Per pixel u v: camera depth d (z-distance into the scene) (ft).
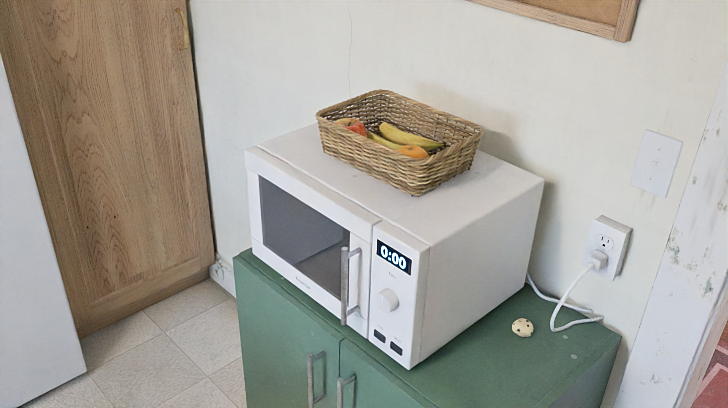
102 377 7.625
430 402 3.924
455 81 4.790
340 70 5.692
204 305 8.733
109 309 7.991
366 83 5.506
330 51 5.701
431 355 4.233
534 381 4.065
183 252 8.447
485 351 4.275
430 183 4.051
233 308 8.696
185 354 7.967
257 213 4.755
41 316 6.806
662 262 4.016
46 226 6.450
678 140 3.725
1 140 5.819
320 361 4.622
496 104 4.591
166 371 7.727
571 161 4.307
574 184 4.353
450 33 4.668
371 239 3.864
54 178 6.832
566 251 4.596
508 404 3.905
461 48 4.643
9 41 6.006
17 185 6.081
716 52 3.428
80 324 7.784
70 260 7.348
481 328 4.459
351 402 4.502
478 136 4.167
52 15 6.178
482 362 4.191
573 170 4.320
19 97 6.264
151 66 7.092
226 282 8.918
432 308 3.929
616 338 4.408
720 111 3.460
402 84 5.199
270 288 4.791
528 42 4.229
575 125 4.191
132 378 7.623
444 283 3.908
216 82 7.325
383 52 5.228
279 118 6.653
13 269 6.384
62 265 7.304
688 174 3.765
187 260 8.553
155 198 7.813
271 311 4.912
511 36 4.307
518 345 4.329
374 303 4.060
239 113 7.196
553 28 4.065
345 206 3.961
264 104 6.765
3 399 6.887
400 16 4.960
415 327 3.883
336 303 4.391
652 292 4.141
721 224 3.667
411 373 4.097
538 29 4.143
